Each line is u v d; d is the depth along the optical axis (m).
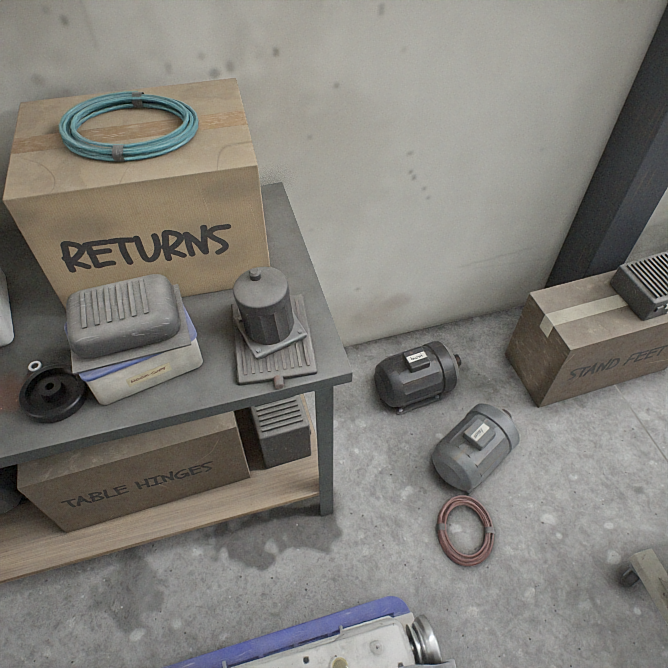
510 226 1.857
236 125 1.064
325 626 1.412
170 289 1.010
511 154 1.617
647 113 1.513
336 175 1.500
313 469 1.631
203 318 1.169
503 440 1.706
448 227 1.777
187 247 1.101
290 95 1.291
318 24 1.187
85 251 1.052
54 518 1.436
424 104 1.409
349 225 1.651
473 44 1.322
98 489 1.396
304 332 1.105
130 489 1.446
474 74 1.383
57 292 1.113
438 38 1.286
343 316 1.974
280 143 1.379
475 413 1.764
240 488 1.596
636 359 1.906
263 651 1.378
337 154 1.450
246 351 1.104
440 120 1.459
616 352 1.810
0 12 1.015
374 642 1.063
